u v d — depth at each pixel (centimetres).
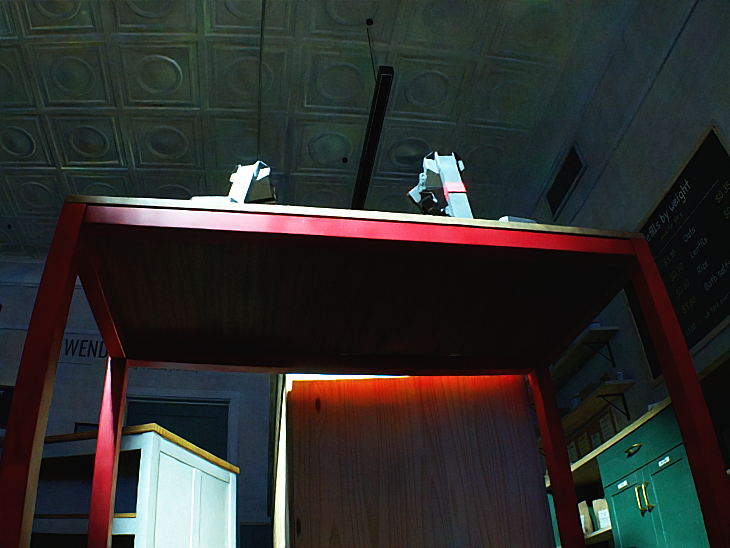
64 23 313.3
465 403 127.3
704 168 252.0
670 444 212.4
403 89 377.2
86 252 83.7
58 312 69.1
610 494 252.2
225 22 327.1
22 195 430.8
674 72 273.8
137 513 175.5
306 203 463.9
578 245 91.7
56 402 442.2
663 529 208.0
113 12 312.2
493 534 109.4
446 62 360.2
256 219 83.8
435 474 116.4
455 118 399.7
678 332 84.0
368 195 460.8
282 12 324.9
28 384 62.5
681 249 270.5
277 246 85.3
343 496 111.3
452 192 129.5
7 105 357.2
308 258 94.3
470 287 104.3
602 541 304.5
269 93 373.7
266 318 109.0
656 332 85.8
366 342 119.0
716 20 236.1
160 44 334.8
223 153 414.6
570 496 109.5
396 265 97.3
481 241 88.5
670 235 280.1
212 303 103.8
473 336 120.0
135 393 457.8
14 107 359.5
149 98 368.1
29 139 383.9
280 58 351.8
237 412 461.9
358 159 427.4
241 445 447.1
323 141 411.2
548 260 92.4
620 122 330.1
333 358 121.4
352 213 87.2
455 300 107.7
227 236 82.7
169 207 82.4
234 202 91.8
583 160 373.5
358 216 87.0
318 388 125.3
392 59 356.2
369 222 86.9
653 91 294.3
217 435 458.9
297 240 84.5
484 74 368.9
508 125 406.6
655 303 86.9
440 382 129.8
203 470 215.7
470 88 377.4
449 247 87.9
